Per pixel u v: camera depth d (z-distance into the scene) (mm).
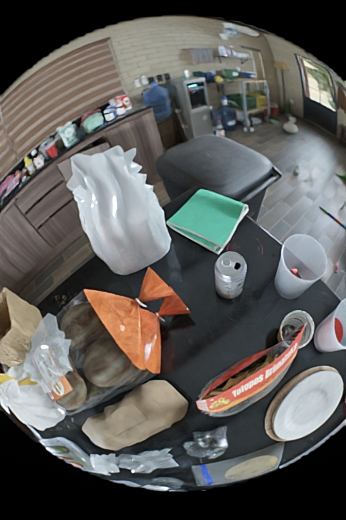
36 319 507
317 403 262
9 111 813
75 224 1833
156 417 284
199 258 570
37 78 737
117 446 248
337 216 1601
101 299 390
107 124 1381
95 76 1271
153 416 284
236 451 260
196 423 337
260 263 528
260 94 2629
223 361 416
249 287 500
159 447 300
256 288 495
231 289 434
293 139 2446
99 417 294
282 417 268
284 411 276
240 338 438
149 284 389
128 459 265
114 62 1262
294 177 1969
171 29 1010
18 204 1268
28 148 1386
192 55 1559
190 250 588
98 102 1570
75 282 599
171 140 2584
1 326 458
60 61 741
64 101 1296
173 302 440
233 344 434
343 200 1691
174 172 1006
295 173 1928
